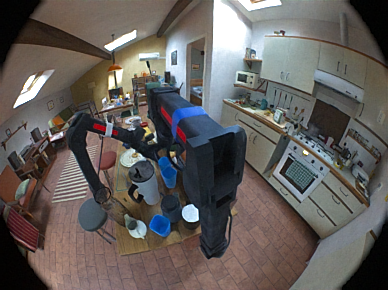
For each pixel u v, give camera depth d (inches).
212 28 54.57
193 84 209.00
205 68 74.30
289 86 45.88
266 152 60.11
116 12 36.78
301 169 38.97
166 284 22.86
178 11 63.14
